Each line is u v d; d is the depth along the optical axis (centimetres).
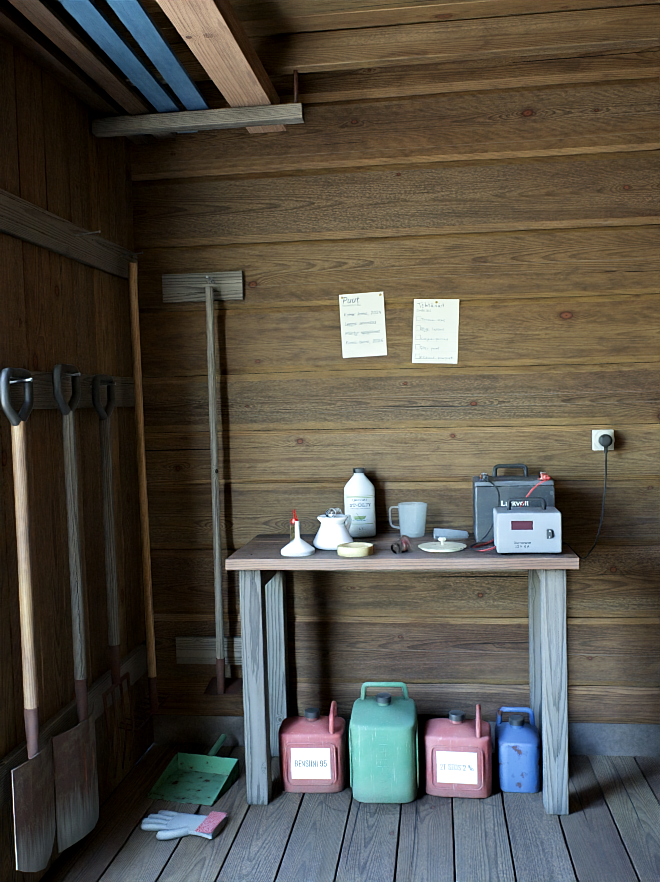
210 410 279.9
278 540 275.9
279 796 257.5
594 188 270.4
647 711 277.5
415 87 275.9
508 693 282.9
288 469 288.0
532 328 275.2
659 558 274.5
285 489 288.6
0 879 193.9
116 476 269.7
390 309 280.7
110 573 245.8
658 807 243.9
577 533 277.1
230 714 296.2
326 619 289.8
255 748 251.3
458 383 279.3
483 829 234.4
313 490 287.4
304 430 287.4
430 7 227.6
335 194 280.8
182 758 277.4
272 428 288.6
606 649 278.2
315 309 284.3
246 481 290.7
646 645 276.5
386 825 238.1
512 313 275.7
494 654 282.8
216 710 296.1
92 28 195.3
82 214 247.6
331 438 285.5
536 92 270.9
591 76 269.0
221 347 288.7
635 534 274.8
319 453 286.3
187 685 297.3
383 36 240.1
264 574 253.7
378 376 282.5
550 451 276.7
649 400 271.9
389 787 250.0
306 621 290.4
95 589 251.3
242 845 229.4
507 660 282.4
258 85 230.7
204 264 287.7
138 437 271.4
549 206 272.4
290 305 285.5
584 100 269.2
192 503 293.0
